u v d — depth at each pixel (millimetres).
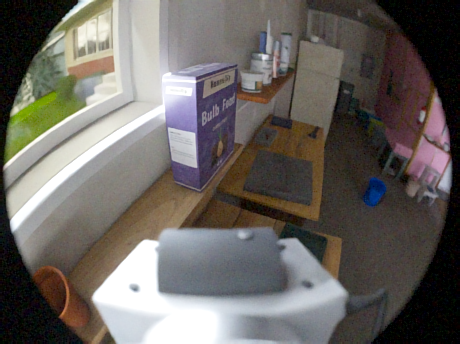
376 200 1888
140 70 391
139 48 357
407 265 1249
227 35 578
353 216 1873
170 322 51
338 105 4406
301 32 2710
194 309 59
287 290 69
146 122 347
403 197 2075
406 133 2337
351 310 68
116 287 65
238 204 1428
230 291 67
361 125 4025
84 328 174
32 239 175
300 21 2342
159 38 330
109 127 331
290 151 1156
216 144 451
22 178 201
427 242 1392
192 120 346
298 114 2968
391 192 2168
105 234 338
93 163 255
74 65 5652
